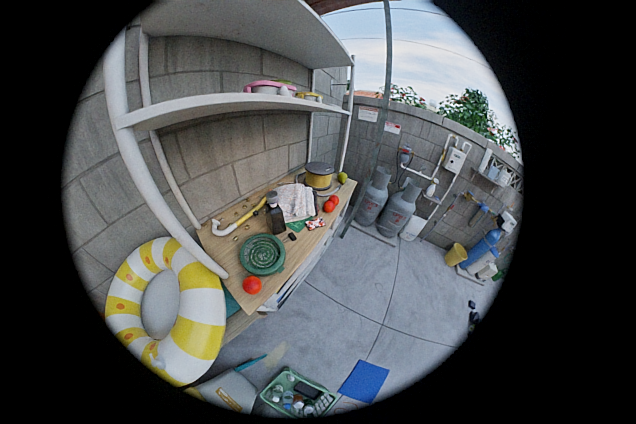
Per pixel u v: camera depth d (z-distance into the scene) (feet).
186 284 0.581
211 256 1.148
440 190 2.536
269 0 0.280
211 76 0.909
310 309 2.209
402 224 3.197
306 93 1.221
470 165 1.422
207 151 1.318
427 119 2.119
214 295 0.641
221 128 1.344
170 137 0.883
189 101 0.351
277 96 0.709
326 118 3.344
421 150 2.693
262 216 1.771
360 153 4.374
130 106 0.393
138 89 0.382
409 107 2.376
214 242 1.319
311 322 1.907
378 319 1.637
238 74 1.132
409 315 1.379
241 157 1.777
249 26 0.584
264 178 2.348
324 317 1.993
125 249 0.568
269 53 1.231
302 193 1.807
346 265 3.238
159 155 0.794
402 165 3.226
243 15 0.408
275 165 2.455
